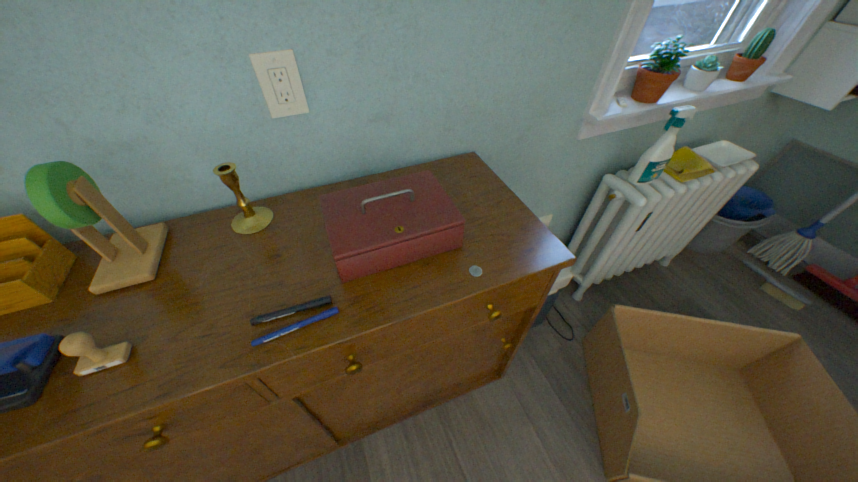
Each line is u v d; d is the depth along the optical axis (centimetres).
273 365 46.6
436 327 61.1
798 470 99.8
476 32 68.7
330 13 56.9
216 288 56.4
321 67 62.3
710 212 136.0
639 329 119.4
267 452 76.2
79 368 44.8
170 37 51.3
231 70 57.3
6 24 44.2
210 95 58.8
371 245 53.1
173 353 48.0
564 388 121.3
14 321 52.1
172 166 64.8
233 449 67.2
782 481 100.4
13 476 43.7
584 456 106.0
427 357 76.3
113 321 51.9
